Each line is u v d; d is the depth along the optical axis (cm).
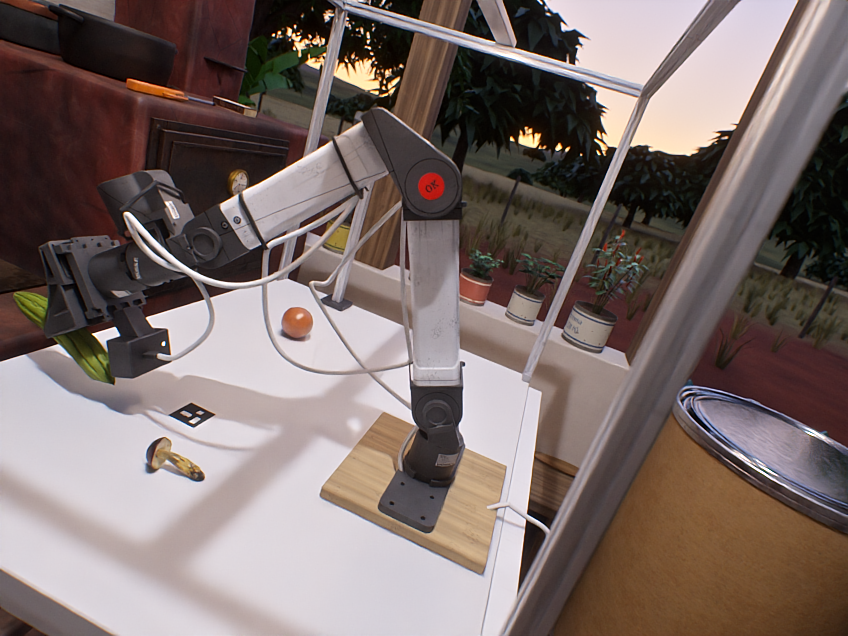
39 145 98.6
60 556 42.0
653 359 22.2
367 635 44.0
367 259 177.2
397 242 181.2
